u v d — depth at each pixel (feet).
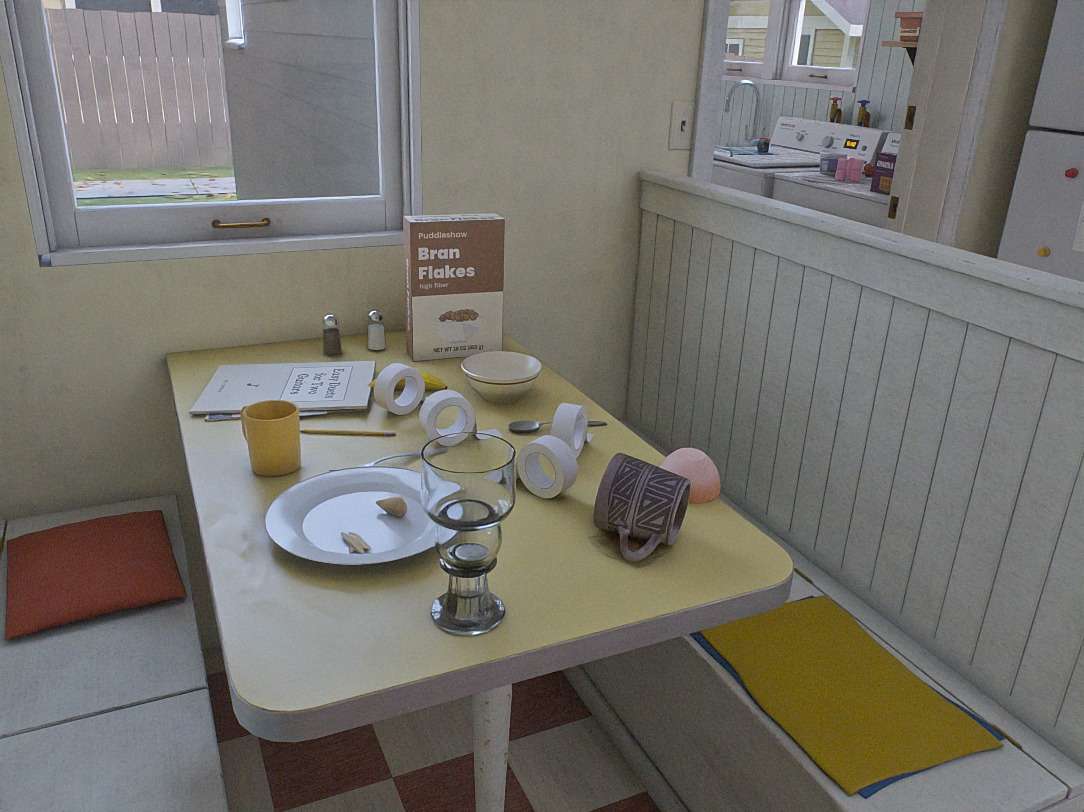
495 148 6.448
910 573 4.989
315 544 3.803
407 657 3.168
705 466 4.309
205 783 3.899
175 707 4.325
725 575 3.727
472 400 5.408
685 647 4.960
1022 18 8.107
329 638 3.251
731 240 6.075
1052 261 8.044
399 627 3.325
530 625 3.365
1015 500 4.302
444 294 5.900
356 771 5.855
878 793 3.980
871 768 4.087
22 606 4.866
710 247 6.299
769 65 14.819
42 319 5.606
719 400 6.455
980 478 4.476
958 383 4.521
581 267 7.117
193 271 5.882
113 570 5.151
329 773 5.832
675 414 7.029
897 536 5.042
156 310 5.874
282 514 3.950
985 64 8.062
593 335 7.406
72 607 4.873
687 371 6.790
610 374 7.627
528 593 3.557
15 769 3.935
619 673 6.000
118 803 3.783
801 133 13.447
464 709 6.428
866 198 10.099
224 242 5.951
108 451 6.080
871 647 4.911
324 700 2.950
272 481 4.356
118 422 6.037
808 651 4.874
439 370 5.868
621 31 6.525
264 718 2.915
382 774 5.839
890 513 5.068
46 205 5.442
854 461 5.276
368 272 6.389
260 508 4.109
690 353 6.719
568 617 3.419
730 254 6.098
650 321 7.188
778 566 3.806
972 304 4.352
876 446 5.098
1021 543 4.309
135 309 5.817
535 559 3.790
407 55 6.016
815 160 12.226
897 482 4.988
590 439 4.940
